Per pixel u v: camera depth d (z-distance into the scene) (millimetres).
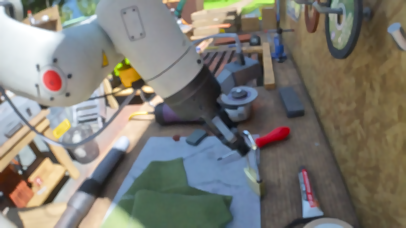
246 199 350
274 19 1722
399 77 202
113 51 194
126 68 2289
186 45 222
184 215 285
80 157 1249
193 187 354
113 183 361
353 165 336
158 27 190
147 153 453
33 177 809
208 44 1433
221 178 395
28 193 721
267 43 1268
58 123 1222
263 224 306
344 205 330
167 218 275
